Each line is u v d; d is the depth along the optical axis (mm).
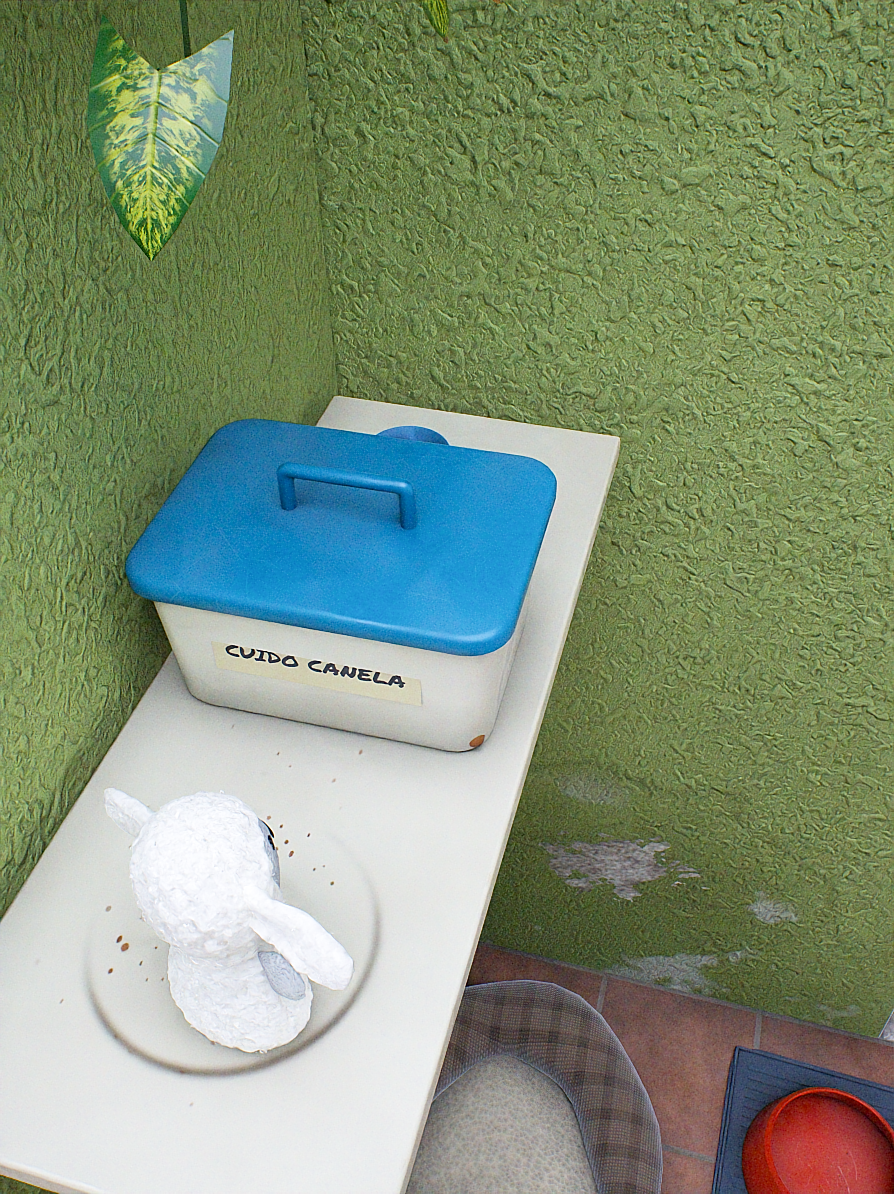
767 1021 1433
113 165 354
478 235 830
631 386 880
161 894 436
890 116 699
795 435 869
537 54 733
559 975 1484
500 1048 1343
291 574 589
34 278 522
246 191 719
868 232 751
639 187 773
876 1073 1382
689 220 779
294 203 796
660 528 966
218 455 667
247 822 451
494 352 894
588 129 756
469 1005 1347
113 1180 475
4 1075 508
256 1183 473
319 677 615
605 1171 1237
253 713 664
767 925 1315
